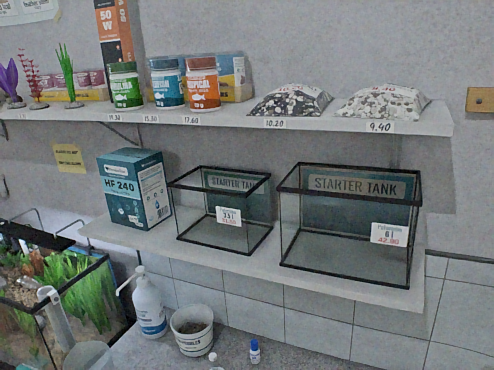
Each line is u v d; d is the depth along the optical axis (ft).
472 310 2.533
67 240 3.403
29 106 3.103
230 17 2.501
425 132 1.576
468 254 2.418
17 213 4.832
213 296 3.664
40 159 4.095
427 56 2.080
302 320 3.273
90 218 4.091
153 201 2.926
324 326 3.189
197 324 3.620
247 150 2.856
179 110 2.262
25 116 2.745
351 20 2.184
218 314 3.740
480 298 2.473
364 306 2.925
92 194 3.905
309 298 3.138
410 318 2.783
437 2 1.949
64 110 2.637
